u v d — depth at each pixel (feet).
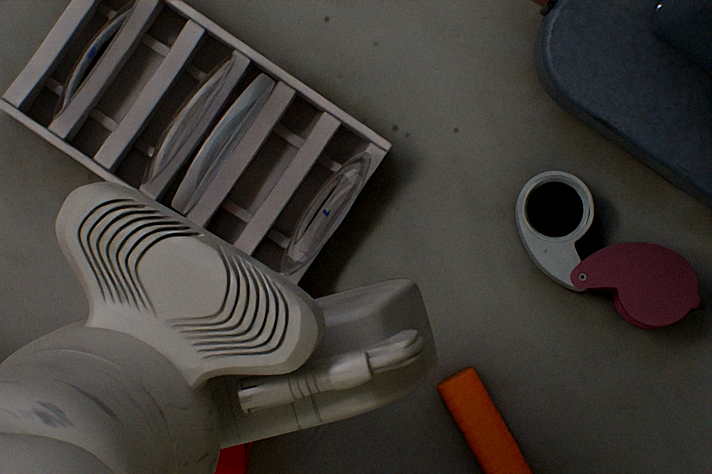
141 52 2.769
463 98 2.798
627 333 2.800
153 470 1.735
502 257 2.796
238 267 1.906
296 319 1.892
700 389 2.802
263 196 2.771
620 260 2.712
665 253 2.711
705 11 2.344
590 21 2.667
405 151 2.794
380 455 2.786
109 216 1.908
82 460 1.423
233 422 2.033
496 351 2.794
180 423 1.850
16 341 2.773
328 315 2.021
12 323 2.773
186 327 1.913
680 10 2.445
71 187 2.779
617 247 2.714
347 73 2.794
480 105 2.799
